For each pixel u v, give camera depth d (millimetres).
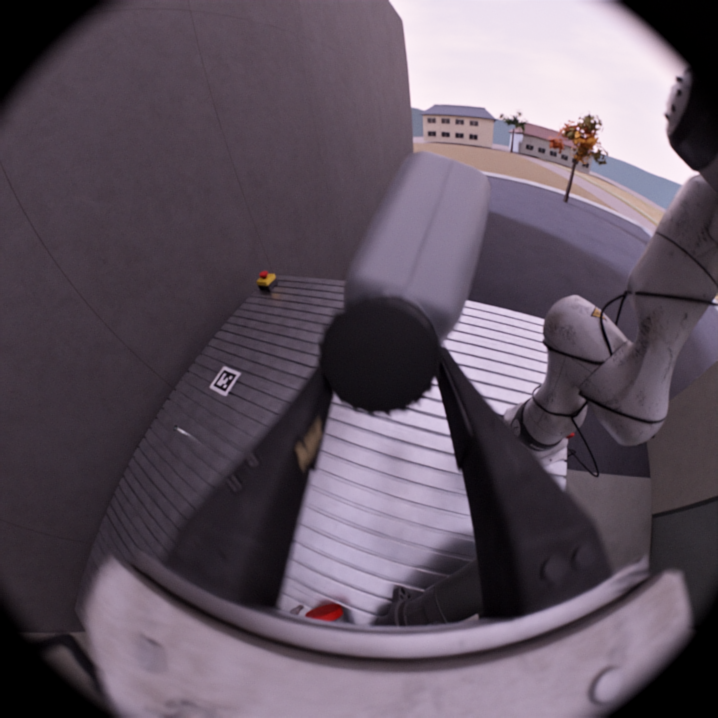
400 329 67
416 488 465
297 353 755
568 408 287
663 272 101
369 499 463
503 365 627
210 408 658
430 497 447
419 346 67
